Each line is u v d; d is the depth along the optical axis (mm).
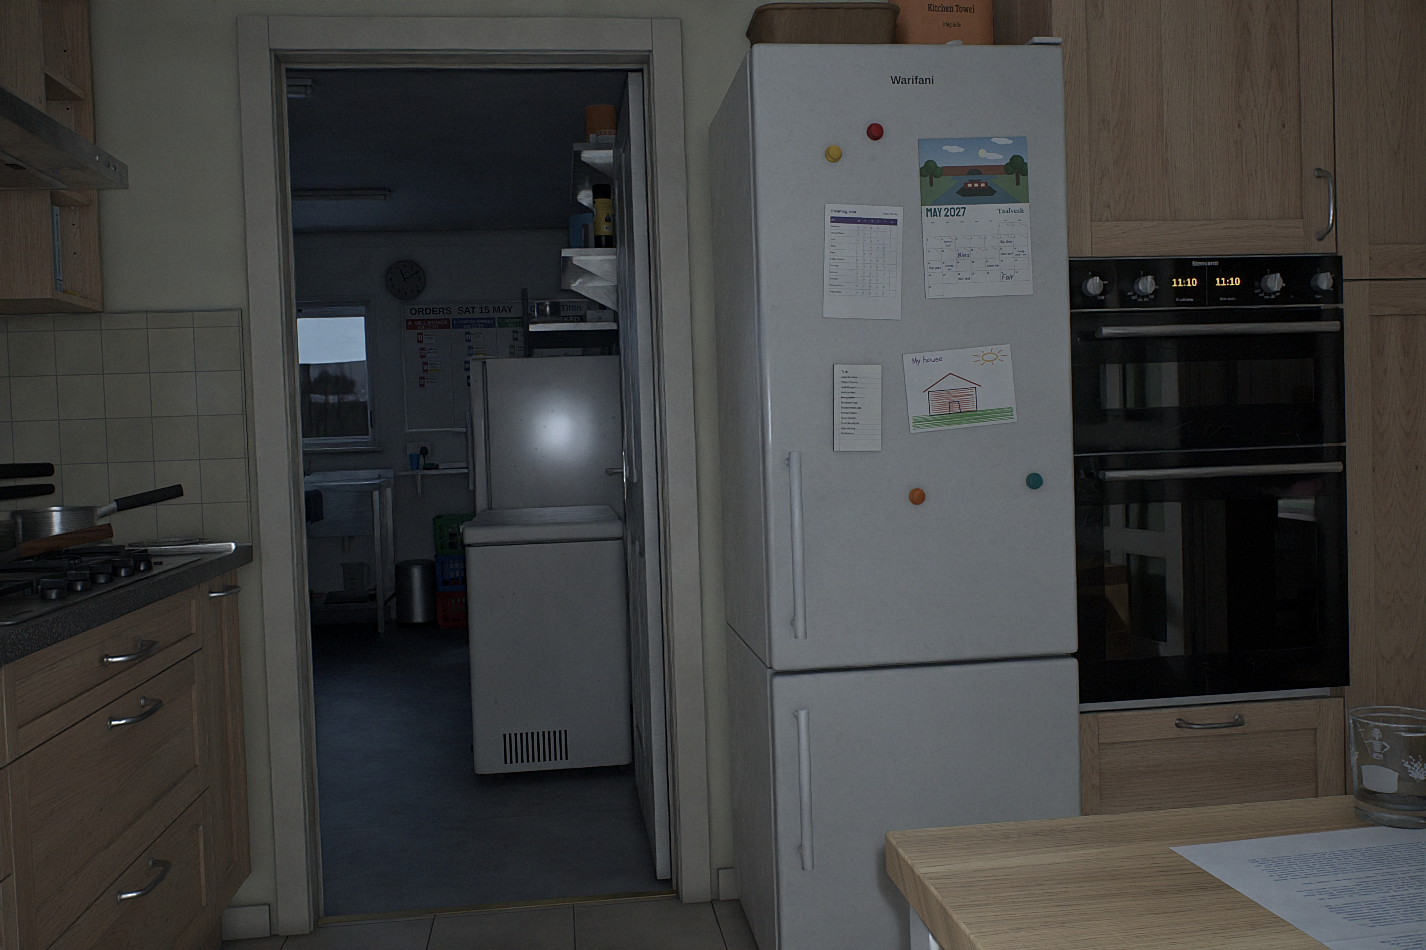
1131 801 2475
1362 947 876
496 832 3509
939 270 2282
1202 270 2429
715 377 2921
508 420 4846
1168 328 2360
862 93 2256
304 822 2818
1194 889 996
